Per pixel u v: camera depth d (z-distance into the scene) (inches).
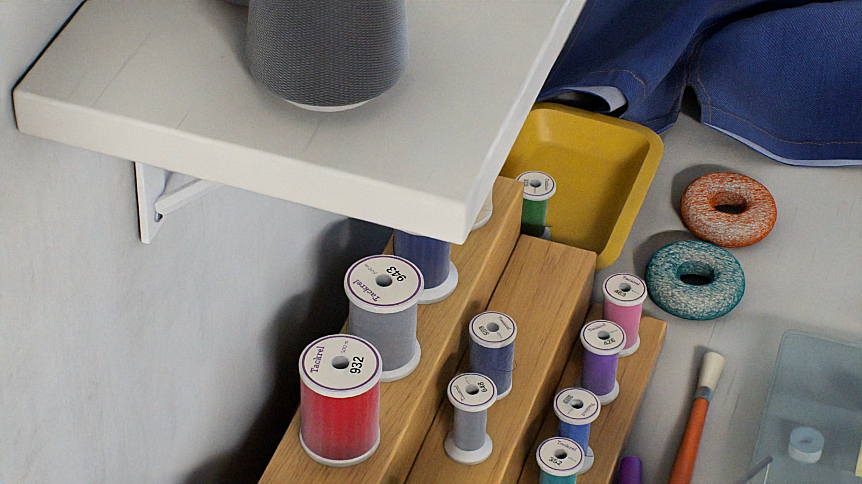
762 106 57.82
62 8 30.31
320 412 41.44
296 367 47.47
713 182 54.49
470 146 28.54
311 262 46.52
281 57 28.23
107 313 35.09
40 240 31.61
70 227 32.62
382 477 42.24
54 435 34.14
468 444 44.53
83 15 30.50
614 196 54.89
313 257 46.58
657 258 52.19
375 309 42.76
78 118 29.01
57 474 34.70
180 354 39.31
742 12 60.95
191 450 41.43
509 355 45.48
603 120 55.79
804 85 58.70
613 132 55.72
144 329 37.05
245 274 42.01
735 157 56.55
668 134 57.19
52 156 31.27
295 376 47.58
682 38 56.67
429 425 45.51
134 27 30.32
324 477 42.13
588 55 59.34
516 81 29.68
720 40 59.46
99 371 35.40
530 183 52.44
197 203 38.12
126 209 34.75
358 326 43.54
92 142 29.22
